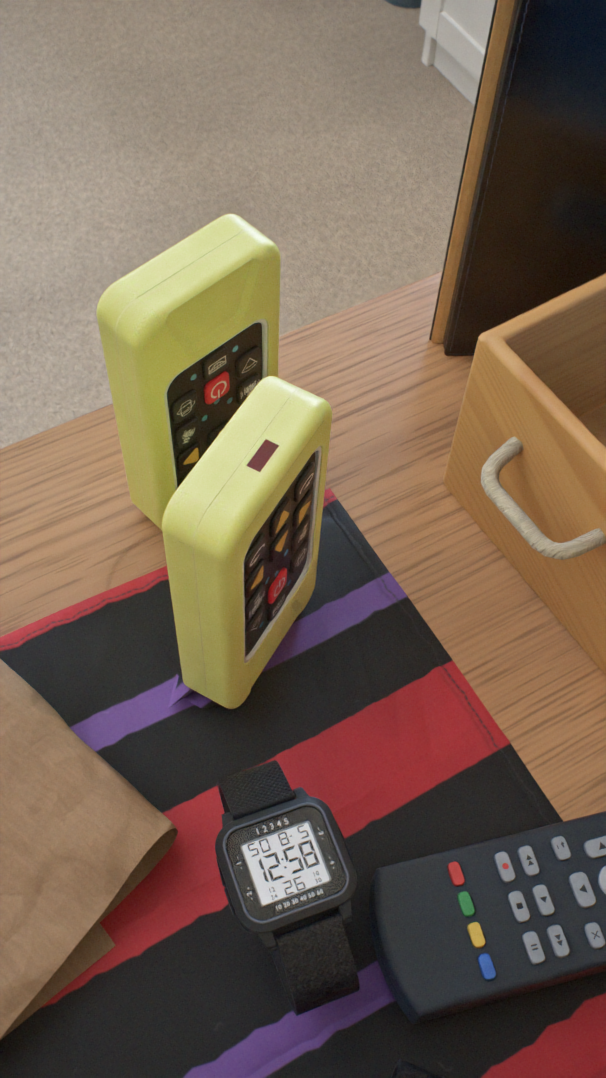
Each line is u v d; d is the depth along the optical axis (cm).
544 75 40.4
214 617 36.2
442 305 51.9
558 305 42.1
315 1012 37.8
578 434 38.9
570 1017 37.9
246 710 43.6
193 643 39.0
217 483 32.9
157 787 41.8
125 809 39.0
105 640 45.0
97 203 162.2
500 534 47.0
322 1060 37.0
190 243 38.3
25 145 168.5
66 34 183.4
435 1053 37.2
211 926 39.2
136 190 163.9
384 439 51.0
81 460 49.8
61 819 38.7
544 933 36.9
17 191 163.0
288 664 44.6
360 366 53.3
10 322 149.4
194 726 43.1
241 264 38.0
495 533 47.4
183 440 42.9
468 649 45.4
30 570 46.7
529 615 46.3
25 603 45.9
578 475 39.7
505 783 42.3
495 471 41.6
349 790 41.9
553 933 36.8
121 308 36.8
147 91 176.1
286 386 35.0
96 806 38.9
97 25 184.9
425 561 47.5
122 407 41.3
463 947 36.5
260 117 173.6
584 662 45.2
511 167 44.0
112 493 48.9
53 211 161.0
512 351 40.9
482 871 37.9
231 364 42.0
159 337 37.1
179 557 33.9
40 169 165.7
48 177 164.8
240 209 162.4
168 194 163.6
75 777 39.6
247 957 38.7
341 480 49.7
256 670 43.3
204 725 43.1
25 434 139.5
